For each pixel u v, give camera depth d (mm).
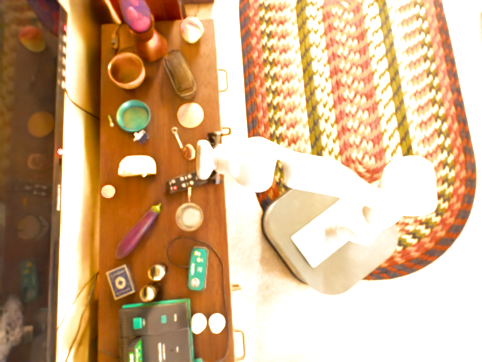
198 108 1115
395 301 1541
